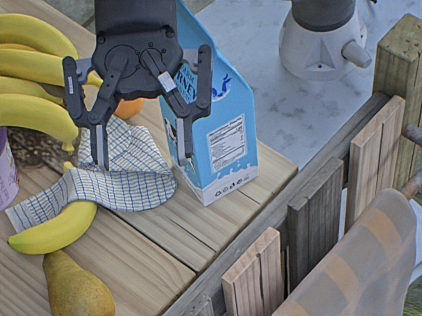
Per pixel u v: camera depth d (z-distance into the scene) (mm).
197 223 1180
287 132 1396
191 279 1149
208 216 1183
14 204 1225
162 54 874
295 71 1432
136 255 1170
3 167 1166
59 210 1167
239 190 1194
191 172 1154
